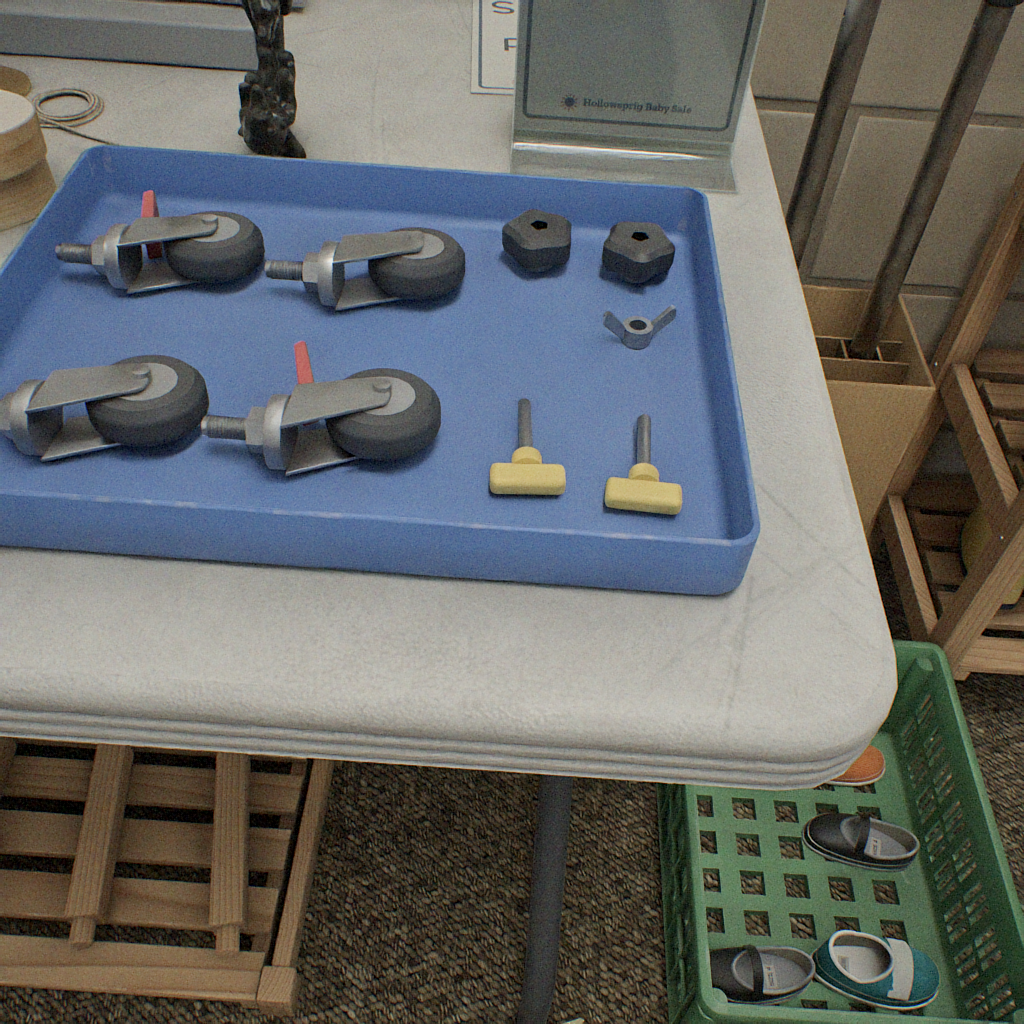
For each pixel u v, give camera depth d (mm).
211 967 945
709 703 356
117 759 1051
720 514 414
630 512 414
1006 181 1023
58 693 351
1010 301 1131
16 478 409
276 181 544
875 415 952
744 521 383
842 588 395
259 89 537
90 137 606
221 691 351
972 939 955
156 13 665
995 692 1248
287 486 414
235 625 369
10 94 531
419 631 371
